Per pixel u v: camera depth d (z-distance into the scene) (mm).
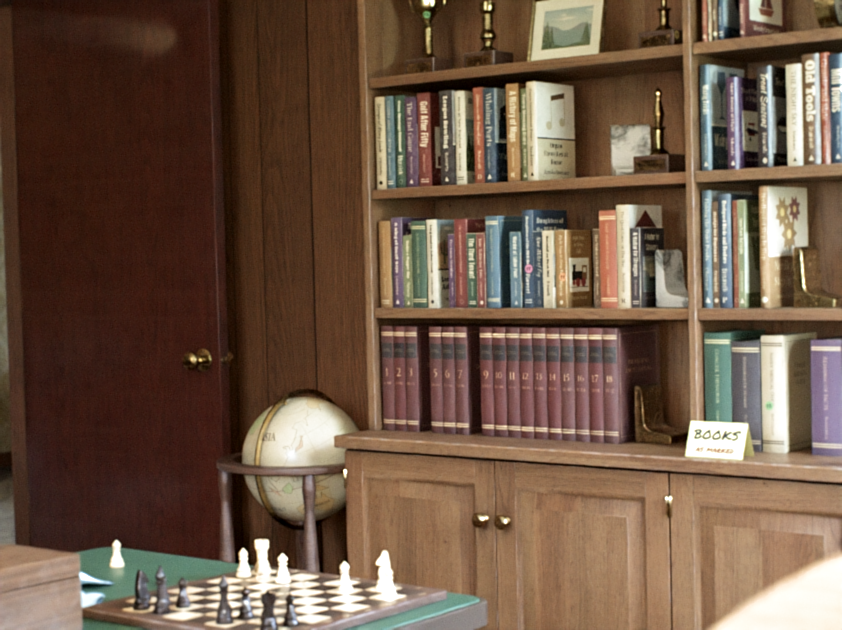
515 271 3787
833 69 3276
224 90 4679
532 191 3755
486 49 3899
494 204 4104
